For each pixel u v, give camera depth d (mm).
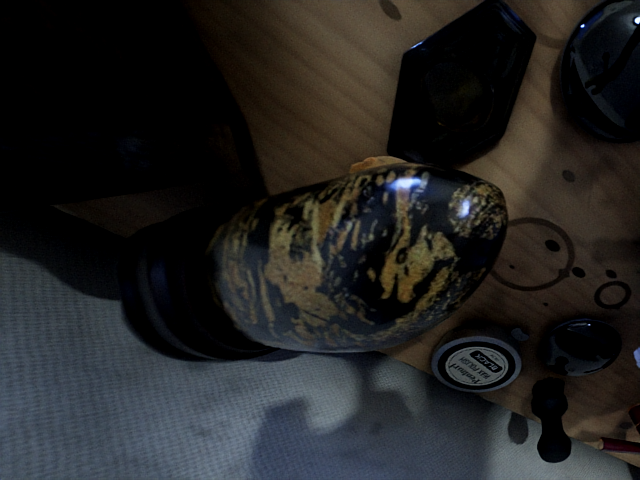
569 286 277
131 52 109
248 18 162
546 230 246
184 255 159
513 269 261
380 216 117
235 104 181
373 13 167
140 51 111
